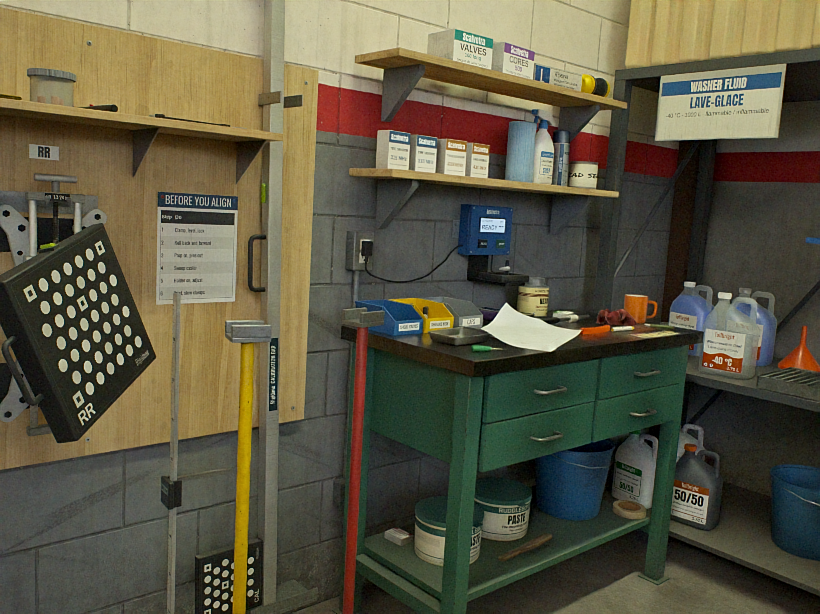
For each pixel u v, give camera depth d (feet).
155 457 6.342
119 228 5.821
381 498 8.127
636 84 9.464
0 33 5.113
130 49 5.692
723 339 8.613
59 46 5.366
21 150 5.296
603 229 9.513
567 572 8.745
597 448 8.950
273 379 6.632
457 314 7.379
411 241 7.907
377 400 7.236
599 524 8.384
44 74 4.931
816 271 10.238
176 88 5.967
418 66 6.880
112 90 5.647
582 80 8.537
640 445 9.731
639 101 10.301
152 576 6.474
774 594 8.520
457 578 6.303
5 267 5.331
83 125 5.545
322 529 7.645
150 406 6.186
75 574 6.028
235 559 5.187
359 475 6.085
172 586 6.158
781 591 8.601
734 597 8.395
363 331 5.913
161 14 5.871
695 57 8.587
